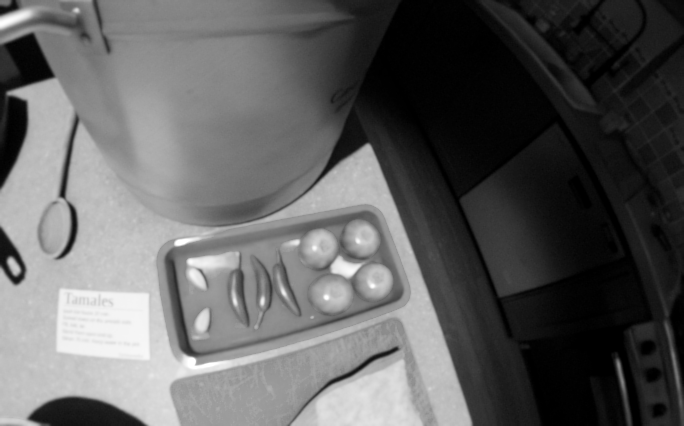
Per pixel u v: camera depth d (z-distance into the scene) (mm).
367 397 249
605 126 889
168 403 202
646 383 594
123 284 235
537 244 1117
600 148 775
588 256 885
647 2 726
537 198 1091
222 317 253
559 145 948
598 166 790
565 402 1013
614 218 773
